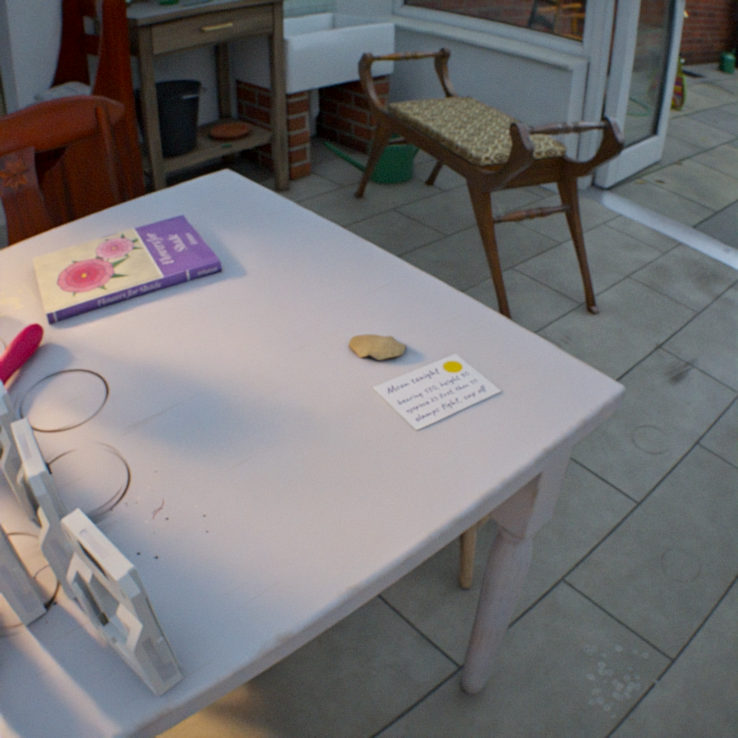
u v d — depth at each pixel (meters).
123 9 1.909
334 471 0.604
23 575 0.431
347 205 2.712
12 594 0.429
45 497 0.416
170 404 0.669
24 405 0.659
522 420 0.661
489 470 0.608
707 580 1.317
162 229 0.938
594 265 2.380
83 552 0.388
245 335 0.764
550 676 1.159
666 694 1.107
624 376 1.876
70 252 0.889
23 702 0.400
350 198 2.768
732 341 2.031
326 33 2.596
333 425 0.651
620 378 1.869
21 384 0.686
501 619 0.952
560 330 2.048
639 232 2.620
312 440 0.635
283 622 0.479
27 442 0.436
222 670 0.444
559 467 0.763
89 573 0.404
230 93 2.958
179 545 0.532
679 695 1.102
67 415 0.650
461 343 0.759
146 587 0.496
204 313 0.798
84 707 0.406
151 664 0.396
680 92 4.180
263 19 2.321
